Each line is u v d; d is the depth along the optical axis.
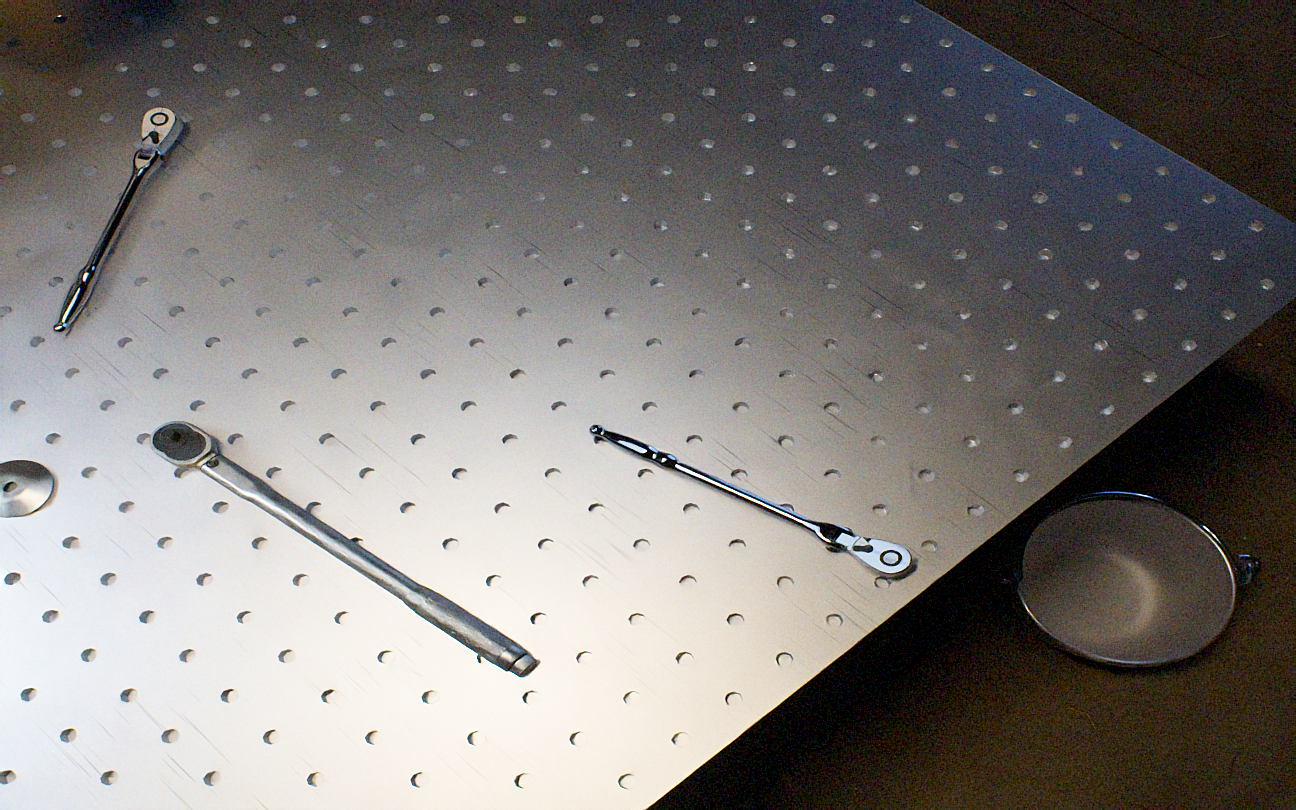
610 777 0.848
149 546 0.924
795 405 0.970
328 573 0.914
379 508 0.936
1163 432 1.909
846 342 0.994
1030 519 1.849
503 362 0.989
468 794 0.844
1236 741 1.705
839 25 1.138
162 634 0.895
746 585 0.906
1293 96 2.189
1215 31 2.256
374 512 0.934
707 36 1.134
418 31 1.140
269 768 0.853
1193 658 1.755
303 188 1.065
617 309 1.011
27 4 1.159
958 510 0.930
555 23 1.143
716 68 1.118
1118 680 1.743
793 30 1.136
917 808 1.671
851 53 1.123
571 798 0.842
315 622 0.898
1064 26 2.265
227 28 1.144
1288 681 1.740
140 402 0.977
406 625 0.896
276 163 1.077
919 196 1.055
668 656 0.884
